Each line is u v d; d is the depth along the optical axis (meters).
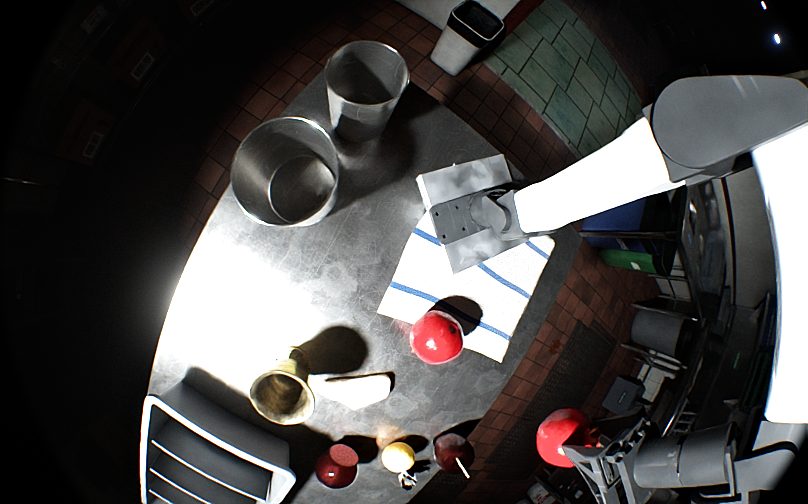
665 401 1.355
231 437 0.279
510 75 1.539
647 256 1.390
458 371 0.475
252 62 1.030
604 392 2.107
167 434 0.239
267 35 1.034
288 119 0.245
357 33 1.204
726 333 1.354
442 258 0.453
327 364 0.397
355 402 0.398
